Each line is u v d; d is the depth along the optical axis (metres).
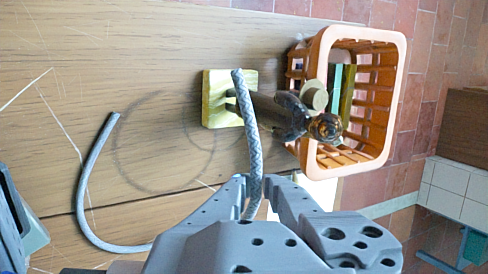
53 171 0.253
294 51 0.331
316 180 0.326
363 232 0.093
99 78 0.255
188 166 0.315
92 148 0.265
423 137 1.993
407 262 2.290
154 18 0.266
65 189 0.261
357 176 1.738
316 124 0.210
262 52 0.328
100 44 0.250
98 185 0.274
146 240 0.310
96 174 0.271
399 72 0.354
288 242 0.088
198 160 0.319
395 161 1.893
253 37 0.318
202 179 0.327
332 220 0.098
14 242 0.144
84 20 0.240
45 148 0.247
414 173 2.039
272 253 0.082
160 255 0.094
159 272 0.088
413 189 2.080
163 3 0.267
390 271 0.079
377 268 0.080
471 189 1.861
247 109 0.151
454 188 1.939
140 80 0.272
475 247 2.062
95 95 0.257
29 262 0.259
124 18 0.254
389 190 1.934
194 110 0.304
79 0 0.235
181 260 0.091
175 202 0.317
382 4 1.524
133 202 0.295
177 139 0.302
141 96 0.275
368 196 1.836
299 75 0.322
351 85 0.379
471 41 2.038
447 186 1.972
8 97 0.226
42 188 0.252
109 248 0.287
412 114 1.870
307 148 0.312
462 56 2.021
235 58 0.313
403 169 1.960
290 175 0.389
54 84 0.240
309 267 0.078
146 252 0.313
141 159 0.289
